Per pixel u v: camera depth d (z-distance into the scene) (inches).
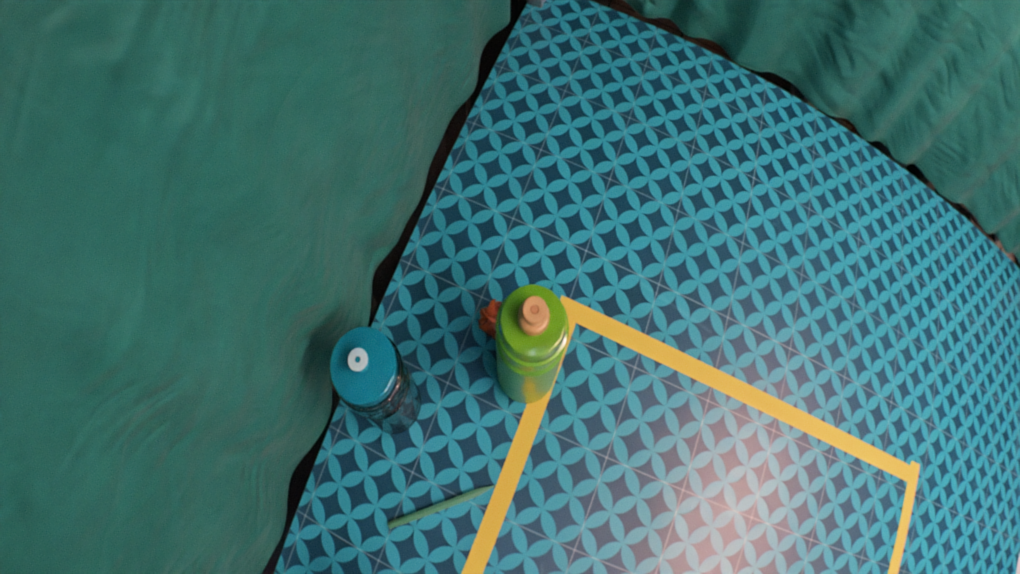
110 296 10.23
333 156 20.29
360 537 24.83
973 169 27.18
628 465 25.93
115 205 9.92
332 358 20.60
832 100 31.60
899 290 28.73
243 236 15.65
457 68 29.41
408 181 27.88
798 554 24.12
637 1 34.44
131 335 11.34
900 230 30.11
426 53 24.97
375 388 20.21
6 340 7.31
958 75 23.07
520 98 32.53
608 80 33.05
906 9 22.49
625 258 29.28
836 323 28.08
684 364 27.45
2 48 5.29
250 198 14.90
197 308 14.18
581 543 24.79
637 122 32.05
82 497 10.38
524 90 32.73
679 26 34.62
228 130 12.84
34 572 8.33
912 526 23.99
